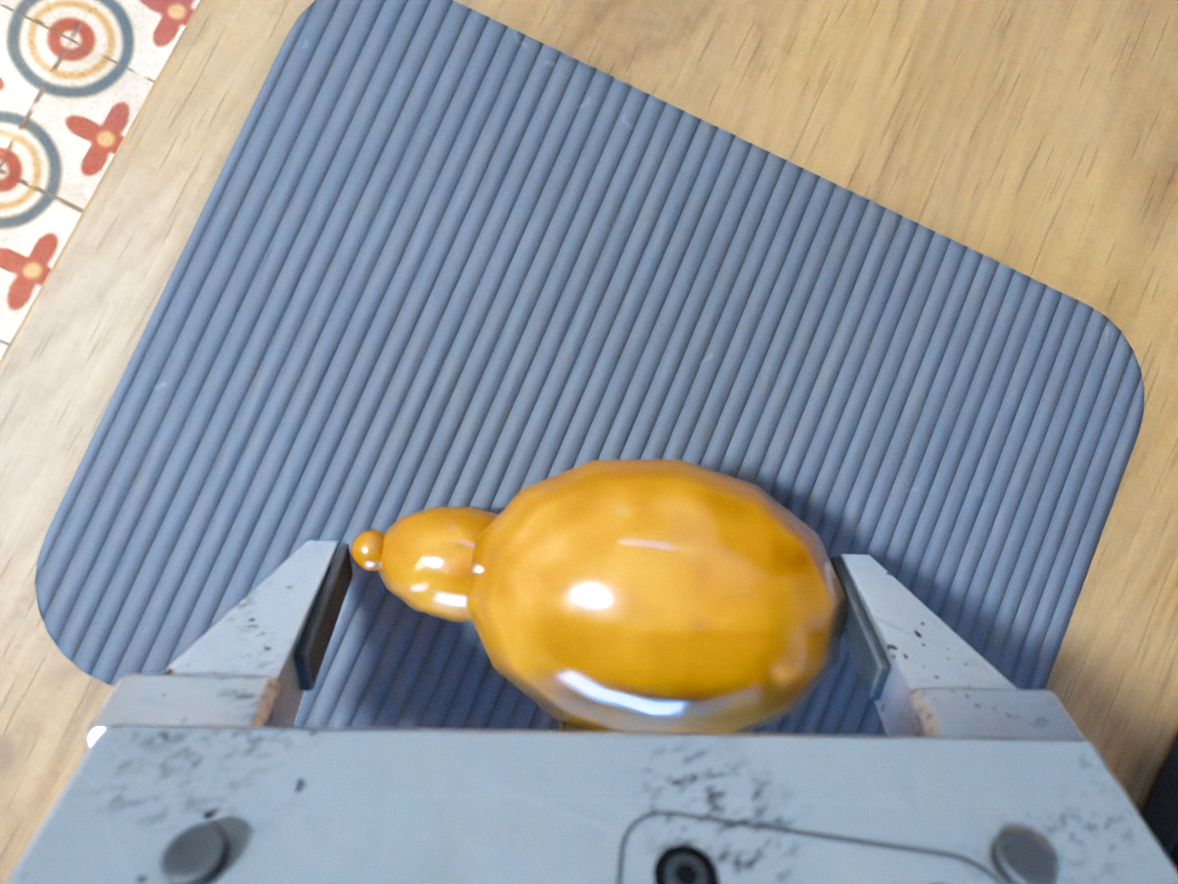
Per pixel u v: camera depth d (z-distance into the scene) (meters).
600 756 0.090
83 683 0.153
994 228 0.179
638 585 0.119
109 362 0.156
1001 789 0.089
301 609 0.127
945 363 0.172
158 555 0.152
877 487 0.169
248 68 0.162
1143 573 0.180
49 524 0.154
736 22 0.174
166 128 0.159
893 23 0.178
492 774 0.088
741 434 0.166
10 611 0.152
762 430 0.166
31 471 0.154
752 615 0.120
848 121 0.176
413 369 0.159
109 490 0.151
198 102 0.160
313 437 0.156
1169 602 0.180
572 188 0.164
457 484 0.159
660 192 0.166
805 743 0.093
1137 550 0.180
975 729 0.110
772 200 0.169
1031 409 0.173
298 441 0.156
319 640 0.127
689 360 0.165
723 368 0.166
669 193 0.166
